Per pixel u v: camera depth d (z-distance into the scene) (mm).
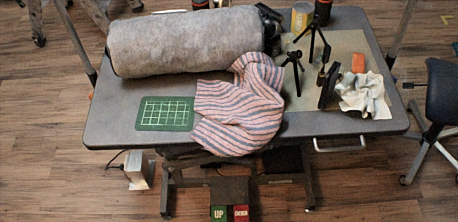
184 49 1082
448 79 1358
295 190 1738
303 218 1648
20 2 2821
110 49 1085
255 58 1076
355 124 1045
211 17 1092
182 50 1083
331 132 1035
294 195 1722
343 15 1350
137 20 1117
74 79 2314
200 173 1835
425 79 2100
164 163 1511
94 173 1875
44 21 2739
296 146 1754
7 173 1907
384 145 1848
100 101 1172
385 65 1179
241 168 1835
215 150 1046
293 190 1739
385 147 1840
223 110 1091
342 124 1049
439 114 1352
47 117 2134
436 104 1350
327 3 1228
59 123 2099
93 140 1079
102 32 2587
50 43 2564
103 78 1236
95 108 1156
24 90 2291
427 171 1733
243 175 1696
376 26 2419
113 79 1229
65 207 1764
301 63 1208
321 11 1258
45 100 2221
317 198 1702
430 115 1369
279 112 997
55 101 2209
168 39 1073
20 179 1879
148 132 1083
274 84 1024
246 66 1087
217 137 1049
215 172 1832
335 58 1212
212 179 1695
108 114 1136
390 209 1633
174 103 1141
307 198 1629
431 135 1651
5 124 2125
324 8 1245
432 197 1646
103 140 1076
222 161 1702
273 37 1164
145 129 1088
